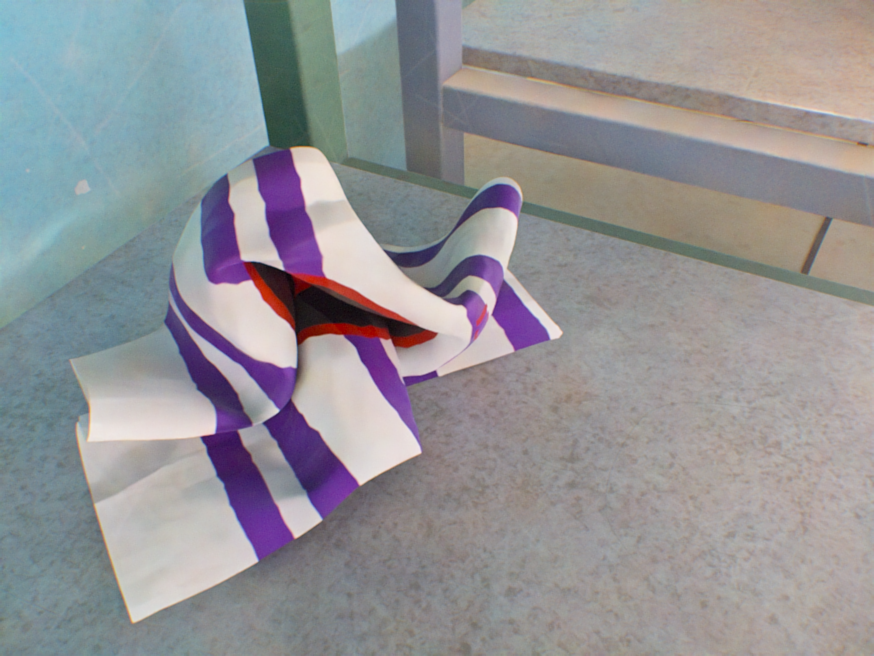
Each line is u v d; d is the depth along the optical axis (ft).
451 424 1.270
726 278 1.511
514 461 1.211
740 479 1.171
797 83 2.085
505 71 2.330
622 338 1.401
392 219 1.698
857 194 1.909
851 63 2.158
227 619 1.040
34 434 1.289
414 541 1.115
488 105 2.264
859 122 1.945
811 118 1.993
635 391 1.307
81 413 1.319
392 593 1.058
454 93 2.297
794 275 1.607
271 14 1.731
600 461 1.205
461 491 1.175
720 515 1.127
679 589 1.046
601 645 0.995
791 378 1.315
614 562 1.079
